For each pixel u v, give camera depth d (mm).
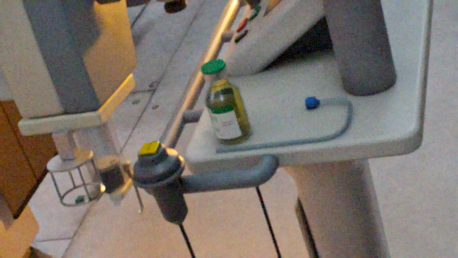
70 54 1187
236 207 2748
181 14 4209
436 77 3075
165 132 1258
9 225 2603
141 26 4220
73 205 1253
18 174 2578
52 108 1242
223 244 2608
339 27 1136
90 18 1230
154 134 3288
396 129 1092
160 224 2784
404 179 2633
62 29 1173
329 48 1324
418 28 1301
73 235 2867
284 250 2507
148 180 1072
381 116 1127
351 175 1322
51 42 1186
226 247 2592
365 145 1096
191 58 3761
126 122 3431
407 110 1122
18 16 1183
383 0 1415
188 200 2854
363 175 1358
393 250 2382
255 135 1173
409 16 1342
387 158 2747
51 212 3026
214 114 1147
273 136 1158
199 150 1180
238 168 1158
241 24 1384
